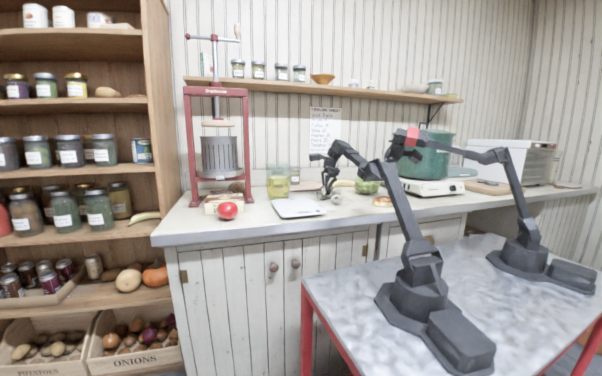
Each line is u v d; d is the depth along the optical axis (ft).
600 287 1.949
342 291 2.089
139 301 3.094
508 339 1.493
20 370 2.789
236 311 2.631
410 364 1.361
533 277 2.161
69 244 3.583
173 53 3.508
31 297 2.760
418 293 1.654
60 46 2.543
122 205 3.350
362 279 2.271
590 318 1.588
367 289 2.114
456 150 2.488
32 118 3.072
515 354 1.370
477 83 5.395
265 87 3.722
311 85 3.697
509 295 1.958
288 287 2.760
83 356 3.104
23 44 2.344
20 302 2.724
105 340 3.320
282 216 2.494
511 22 5.329
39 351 3.354
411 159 2.881
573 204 4.437
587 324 1.539
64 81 3.103
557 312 1.699
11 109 2.496
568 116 5.091
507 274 2.287
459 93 5.294
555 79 5.263
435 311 1.635
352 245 2.899
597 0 4.154
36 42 2.347
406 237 1.874
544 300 1.856
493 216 5.001
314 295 2.034
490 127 5.840
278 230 2.428
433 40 4.785
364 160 2.628
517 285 2.094
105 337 3.356
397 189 2.038
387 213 2.799
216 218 2.555
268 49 3.902
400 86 4.794
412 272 1.705
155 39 2.734
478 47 5.182
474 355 1.219
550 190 4.126
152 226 3.122
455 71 5.125
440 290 1.635
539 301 1.850
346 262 2.931
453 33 4.895
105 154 2.760
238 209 2.745
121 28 2.443
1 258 3.207
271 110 4.147
